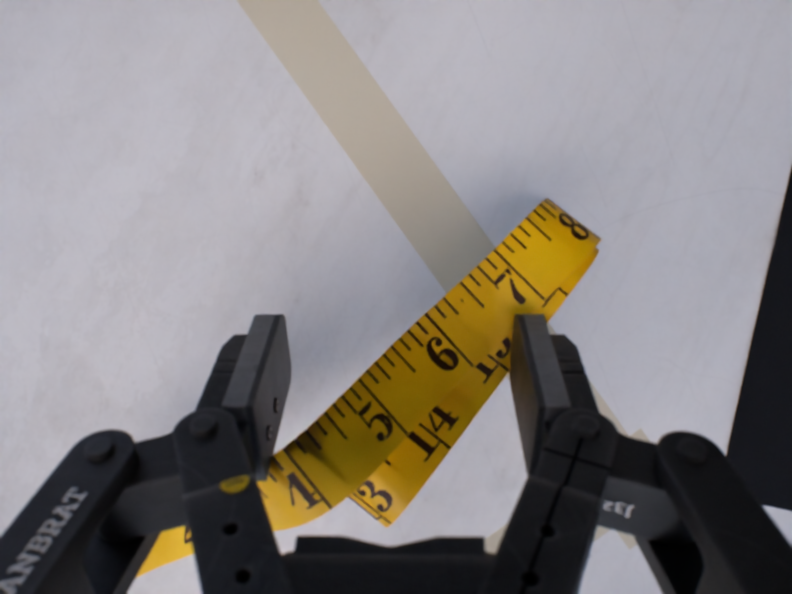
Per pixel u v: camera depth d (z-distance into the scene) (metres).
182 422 0.129
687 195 0.250
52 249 0.253
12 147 0.253
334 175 0.251
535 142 0.250
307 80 0.251
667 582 0.120
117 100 0.252
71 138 0.252
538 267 0.173
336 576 0.101
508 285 0.173
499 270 0.173
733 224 0.250
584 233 0.178
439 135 0.251
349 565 0.102
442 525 0.253
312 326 0.252
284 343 0.166
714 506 0.110
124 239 0.253
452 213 0.251
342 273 0.252
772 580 0.098
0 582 0.099
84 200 0.253
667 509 0.121
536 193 0.250
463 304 0.173
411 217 0.251
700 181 0.250
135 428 0.254
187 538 0.182
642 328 0.251
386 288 0.252
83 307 0.253
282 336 0.163
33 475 0.254
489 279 0.173
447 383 0.170
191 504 0.105
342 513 0.253
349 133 0.251
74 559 0.107
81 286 0.253
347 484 0.153
